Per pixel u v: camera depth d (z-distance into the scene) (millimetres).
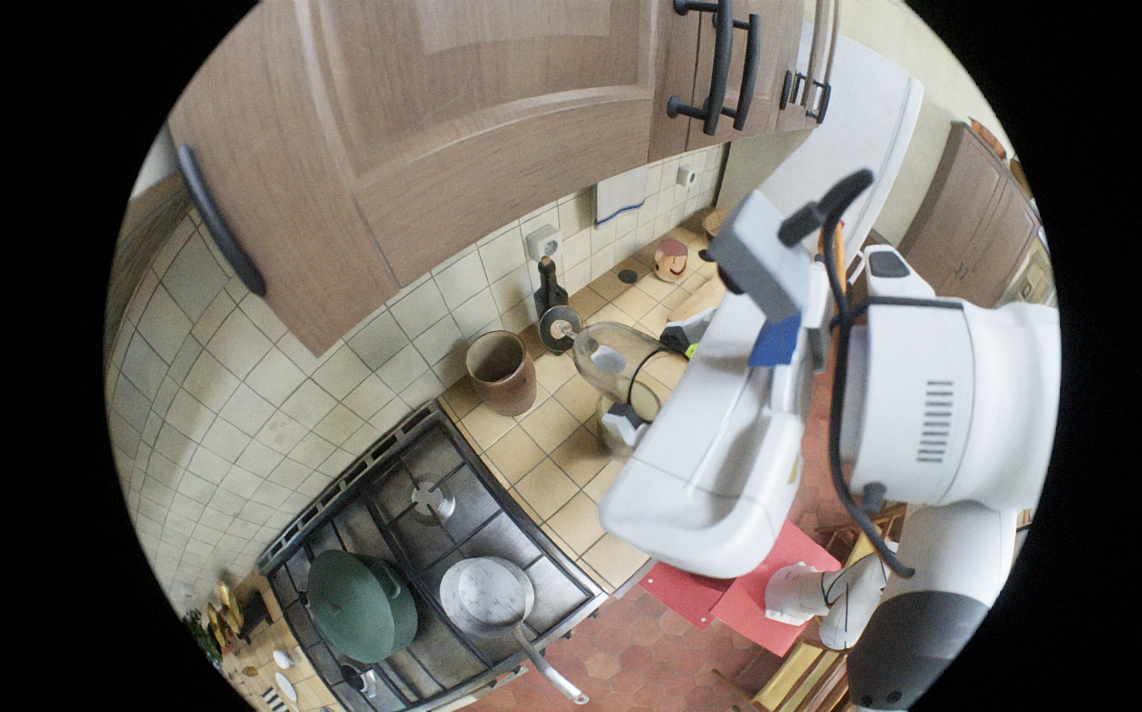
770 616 491
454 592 441
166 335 110
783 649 421
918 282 70
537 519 562
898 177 1115
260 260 67
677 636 975
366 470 569
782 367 109
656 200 874
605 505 127
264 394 324
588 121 146
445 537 556
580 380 735
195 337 168
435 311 562
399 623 342
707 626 985
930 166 770
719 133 247
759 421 111
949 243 814
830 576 375
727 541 78
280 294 83
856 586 273
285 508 445
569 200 632
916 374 54
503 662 373
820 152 657
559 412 692
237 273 57
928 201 899
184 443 163
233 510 292
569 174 167
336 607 293
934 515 57
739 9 119
